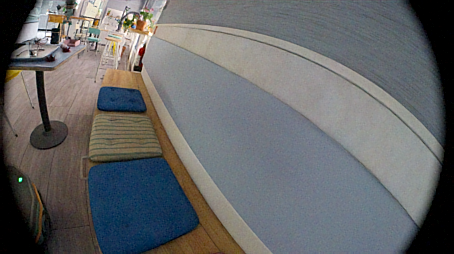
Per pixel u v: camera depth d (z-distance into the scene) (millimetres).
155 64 1025
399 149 150
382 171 178
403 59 128
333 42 264
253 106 389
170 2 1202
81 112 1020
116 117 654
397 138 156
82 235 350
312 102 318
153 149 626
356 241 155
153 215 363
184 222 399
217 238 423
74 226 352
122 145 533
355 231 166
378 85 193
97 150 432
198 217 475
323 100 297
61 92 993
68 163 594
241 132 411
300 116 302
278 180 322
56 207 341
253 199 363
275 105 345
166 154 695
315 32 296
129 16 3935
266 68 414
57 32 396
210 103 512
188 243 363
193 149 563
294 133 307
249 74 460
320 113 303
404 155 138
